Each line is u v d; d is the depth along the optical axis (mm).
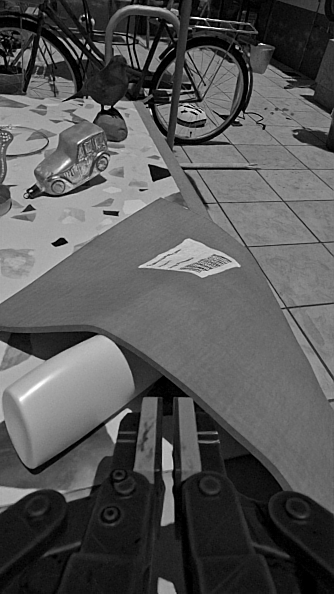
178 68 1799
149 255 280
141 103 598
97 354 155
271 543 79
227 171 2358
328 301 1530
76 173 346
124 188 376
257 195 2164
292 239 1853
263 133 2965
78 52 4289
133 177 396
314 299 1530
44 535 75
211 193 2120
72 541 79
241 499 90
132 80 2267
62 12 3271
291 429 155
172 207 352
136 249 290
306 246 1818
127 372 167
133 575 62
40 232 305
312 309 1484
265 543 79
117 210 344
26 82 2044
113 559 65
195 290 206
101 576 62
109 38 1933
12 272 266
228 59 4965
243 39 2741
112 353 159
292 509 79
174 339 164
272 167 2488
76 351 152
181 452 100
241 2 4581
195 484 88
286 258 1724
